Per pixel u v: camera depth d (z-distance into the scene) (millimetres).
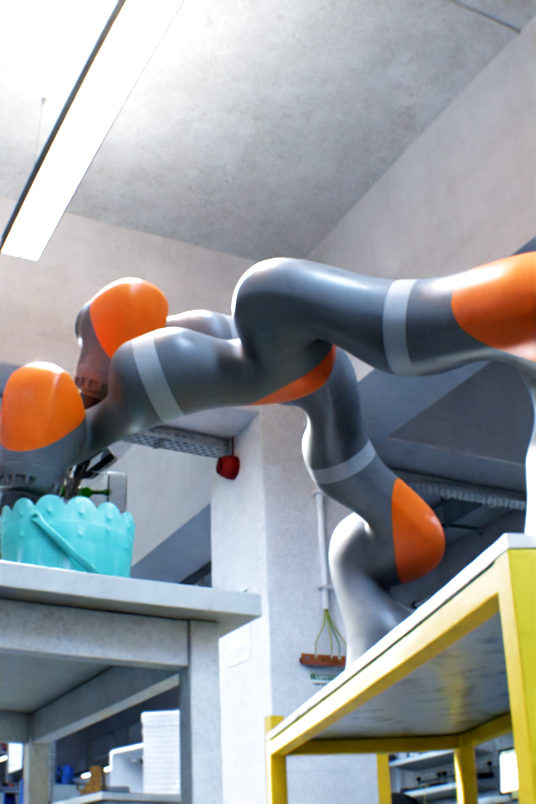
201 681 1189
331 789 3547
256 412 4145
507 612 904
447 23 3239
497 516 6988
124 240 4204
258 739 3626
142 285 1626
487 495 4904
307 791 3501
